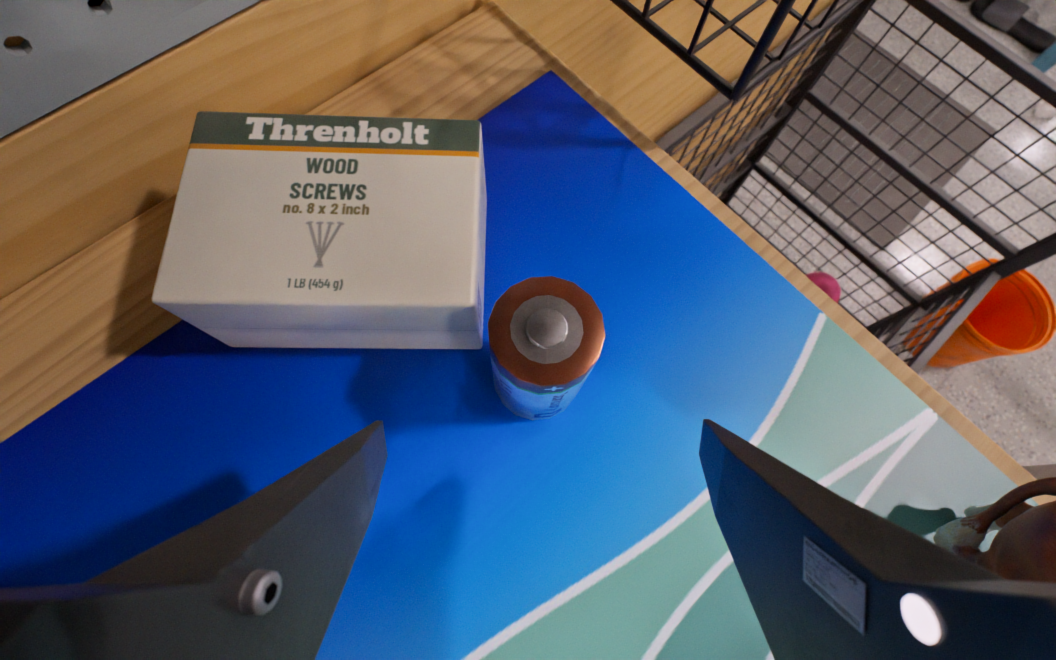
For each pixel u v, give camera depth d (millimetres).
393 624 172
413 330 181
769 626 95
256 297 155
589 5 333
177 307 157
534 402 162
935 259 1275
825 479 195
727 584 182
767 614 96
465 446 192
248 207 164
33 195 187
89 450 184
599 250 221
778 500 90
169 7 173
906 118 1404
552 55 255
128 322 201
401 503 184
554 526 185
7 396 190
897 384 209
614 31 377
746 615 179
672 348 208
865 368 210
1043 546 136
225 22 190
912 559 72
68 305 202
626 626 176
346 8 218
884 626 68
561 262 218
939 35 1516
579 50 363
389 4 230
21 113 166
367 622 172
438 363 201
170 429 188
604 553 183
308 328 177
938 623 60
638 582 180
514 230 221
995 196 1345
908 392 208
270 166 169
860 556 73
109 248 210
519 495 187
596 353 143
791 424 201
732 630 177
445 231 165
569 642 173
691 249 223
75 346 197
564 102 244
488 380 200
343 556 103
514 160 233
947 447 202
